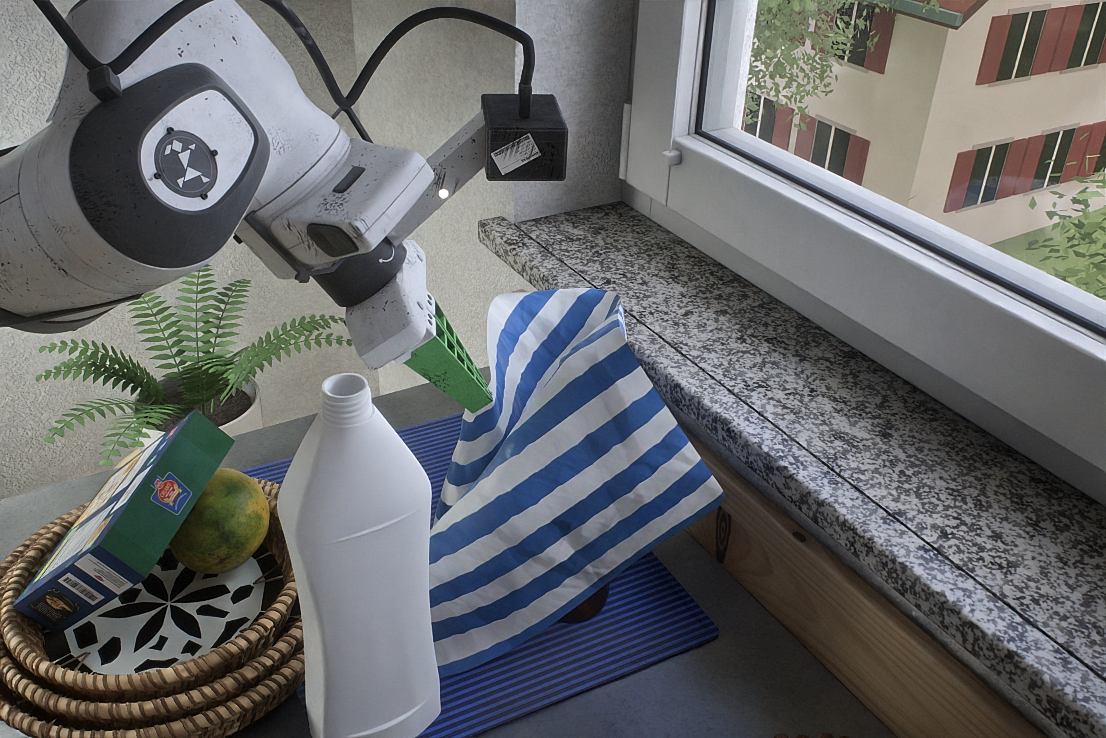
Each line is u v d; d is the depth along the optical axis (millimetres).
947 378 790
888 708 707
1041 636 595
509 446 683
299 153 559
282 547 788
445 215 1235
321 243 561
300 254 575
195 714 673
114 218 467
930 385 807
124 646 719
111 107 474
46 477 1435
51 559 720
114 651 715
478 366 1263
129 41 499
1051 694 566
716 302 937
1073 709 555
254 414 1217
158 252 483
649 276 979
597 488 686
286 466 942
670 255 1020
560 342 816
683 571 842
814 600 750
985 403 764
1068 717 560
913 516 685
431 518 885
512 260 1030
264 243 580
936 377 799
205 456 716
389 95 1298
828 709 725
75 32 508
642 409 675
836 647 741
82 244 478
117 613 746
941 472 727
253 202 561
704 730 707
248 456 958
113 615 744
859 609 707
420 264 666
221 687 661
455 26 1083
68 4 1169
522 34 561
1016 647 587
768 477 745
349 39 1355
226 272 1425
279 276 603
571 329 818
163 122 478
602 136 1083
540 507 682
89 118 469
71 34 471
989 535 670
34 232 489
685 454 700
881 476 721
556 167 580
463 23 1065
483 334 1224
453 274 1260
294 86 566
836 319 881
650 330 894
